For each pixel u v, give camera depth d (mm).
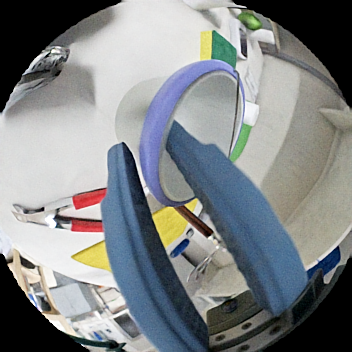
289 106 218
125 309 1359
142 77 74
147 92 51
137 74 69
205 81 66
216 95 82
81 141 73
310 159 219
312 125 168
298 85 134
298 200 291
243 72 160
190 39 59
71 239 105
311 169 224
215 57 77
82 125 66
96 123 74
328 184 139
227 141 116
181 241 800
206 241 779
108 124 84
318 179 201
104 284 285
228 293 337
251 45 96
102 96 63
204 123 127
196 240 863
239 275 415
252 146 402
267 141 347
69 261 112
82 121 64
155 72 77
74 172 81
